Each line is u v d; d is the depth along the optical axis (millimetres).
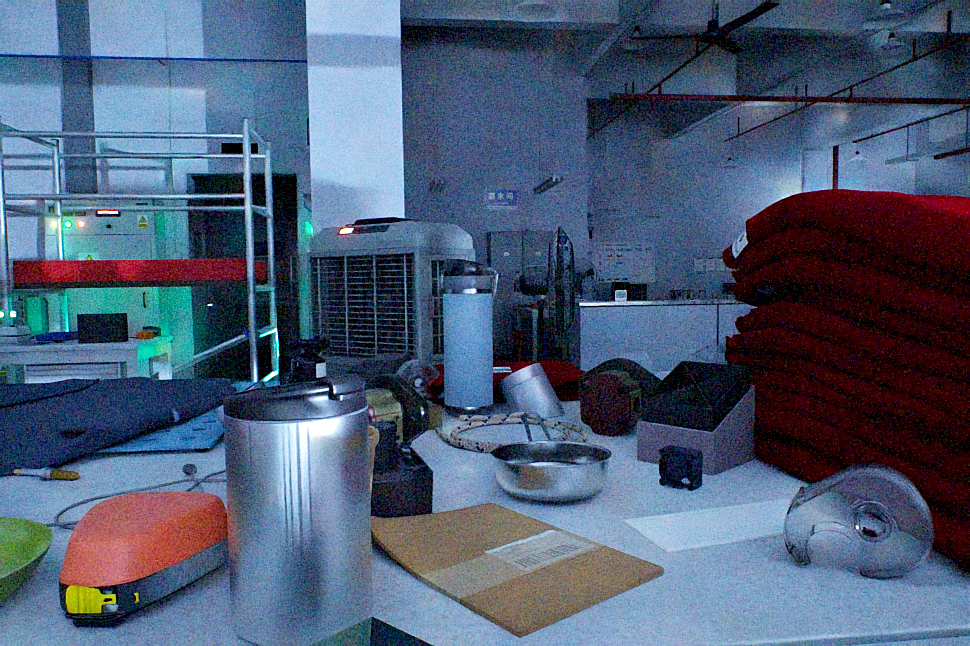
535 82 10346
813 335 796
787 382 873
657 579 521
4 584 474
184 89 6213
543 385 1150
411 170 10219
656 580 519
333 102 4575
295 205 10451
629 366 1025
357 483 448
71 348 3251
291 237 10472
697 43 9021
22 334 3410
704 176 15471
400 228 3775
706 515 649
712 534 602
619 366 1034
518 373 1147
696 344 6478
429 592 505
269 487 422
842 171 15827
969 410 577
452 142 10261
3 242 3760
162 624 463
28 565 493
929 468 624
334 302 4172
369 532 467
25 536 575
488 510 669
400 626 456
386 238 3795
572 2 8222
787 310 839
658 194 15378
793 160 15681
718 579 519
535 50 10319
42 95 6085
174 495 553
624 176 15269
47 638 447
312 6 4525
